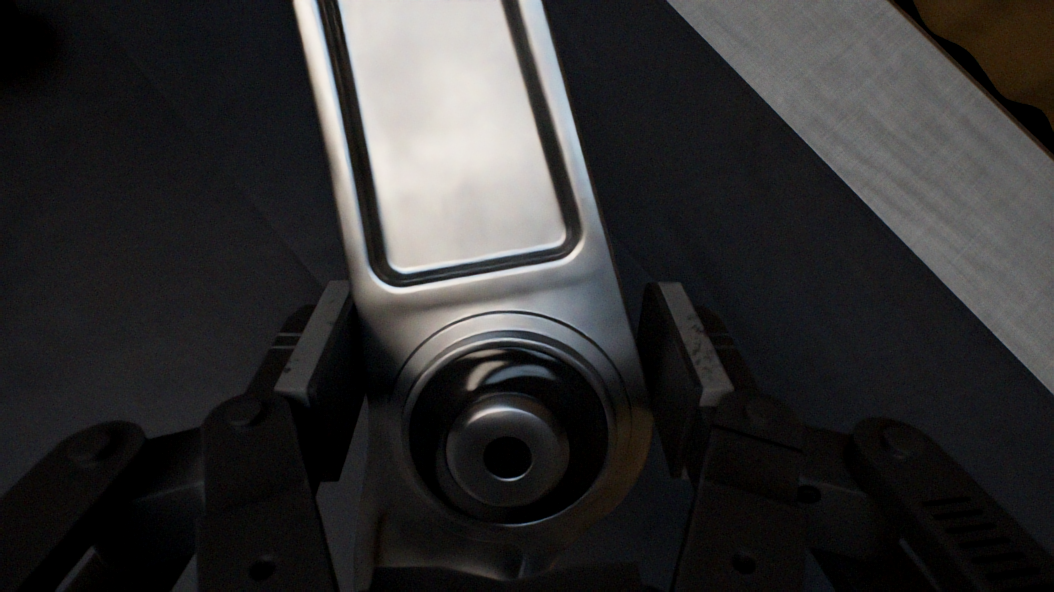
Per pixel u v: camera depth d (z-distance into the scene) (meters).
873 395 0.359
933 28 0.438
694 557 0.060
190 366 0.309
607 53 0.395
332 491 0.304
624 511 0.321
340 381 0.103
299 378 0.092
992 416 0.366
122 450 0.078
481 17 0.101
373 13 0.101
